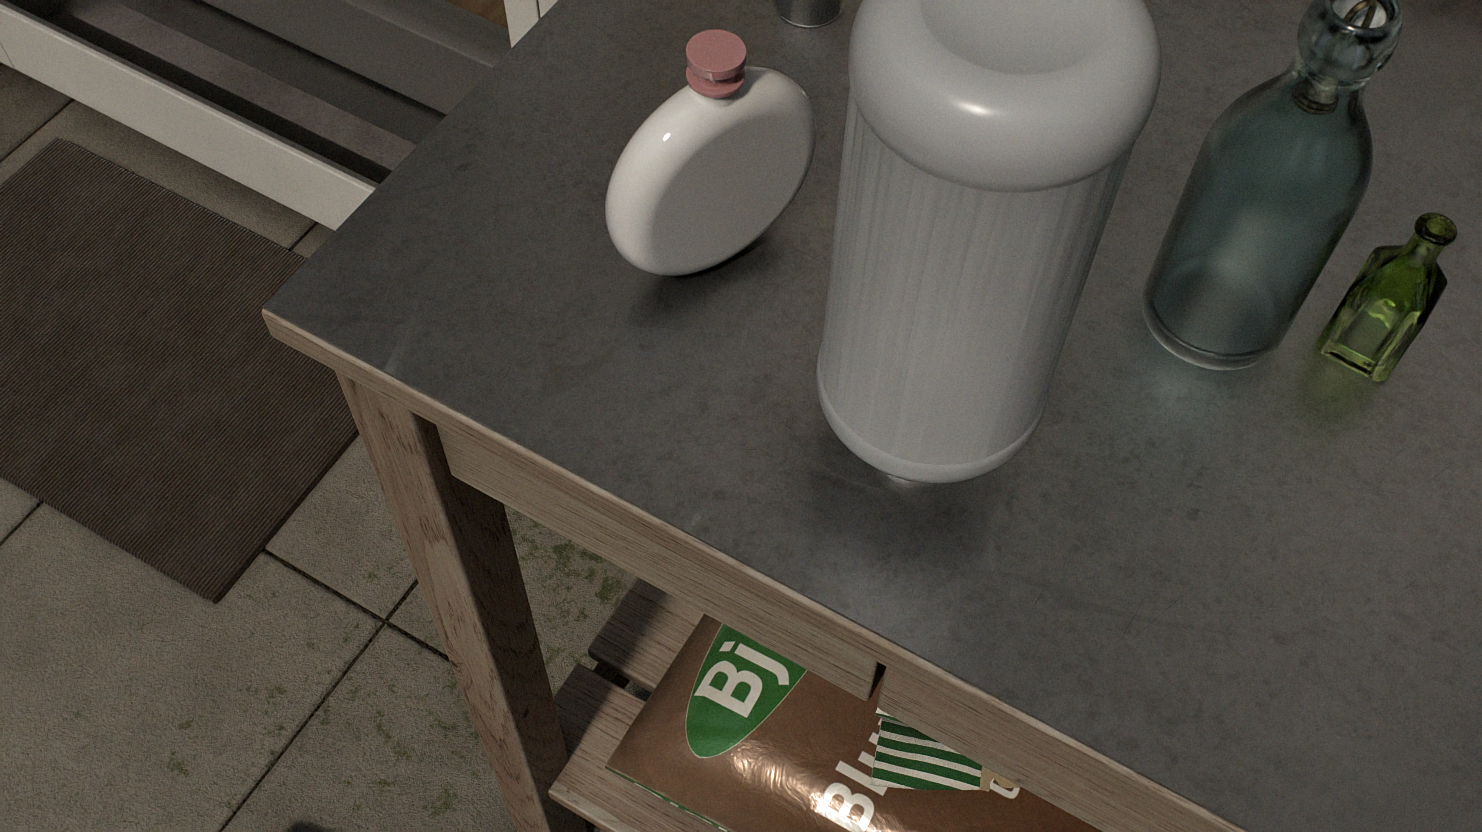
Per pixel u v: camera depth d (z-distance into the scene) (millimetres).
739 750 1069
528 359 592
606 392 584
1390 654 528
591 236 628
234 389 1599
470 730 1398
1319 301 616
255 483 1535
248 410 1585
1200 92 683
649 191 545
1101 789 593
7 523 1513
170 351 1625
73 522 1513
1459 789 501
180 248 1706
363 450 1567
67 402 1586
